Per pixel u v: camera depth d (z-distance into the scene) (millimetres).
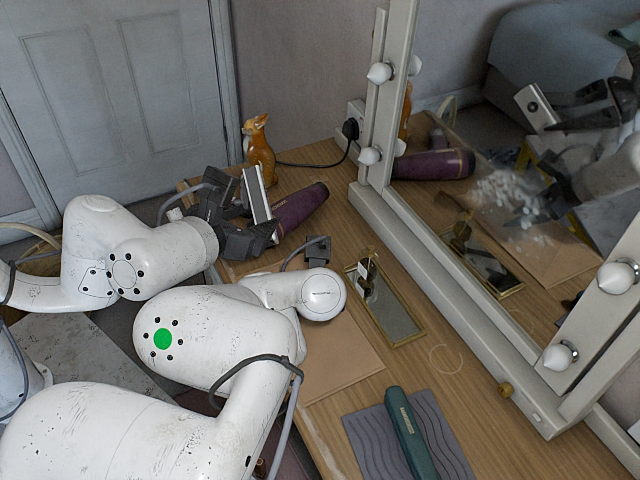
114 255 573
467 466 819
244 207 806
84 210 586
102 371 1036
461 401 898
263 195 850
